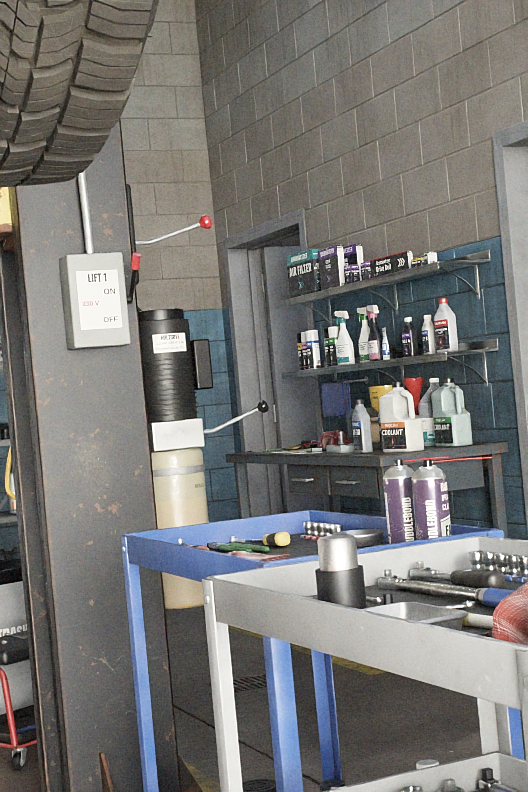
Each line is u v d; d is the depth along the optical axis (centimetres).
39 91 107.7
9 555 774.8
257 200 793.7
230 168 827.6
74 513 349.6
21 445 378.2
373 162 659.7
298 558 224.2
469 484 575.4
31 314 346.8
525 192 558.8
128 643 354.2
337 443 636.4
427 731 449.8
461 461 574.2
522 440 559.6
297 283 707.1
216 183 850.8
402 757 421.3
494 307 572.6
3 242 369.2
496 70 556.7
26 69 105.0
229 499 858.6
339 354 659.6
